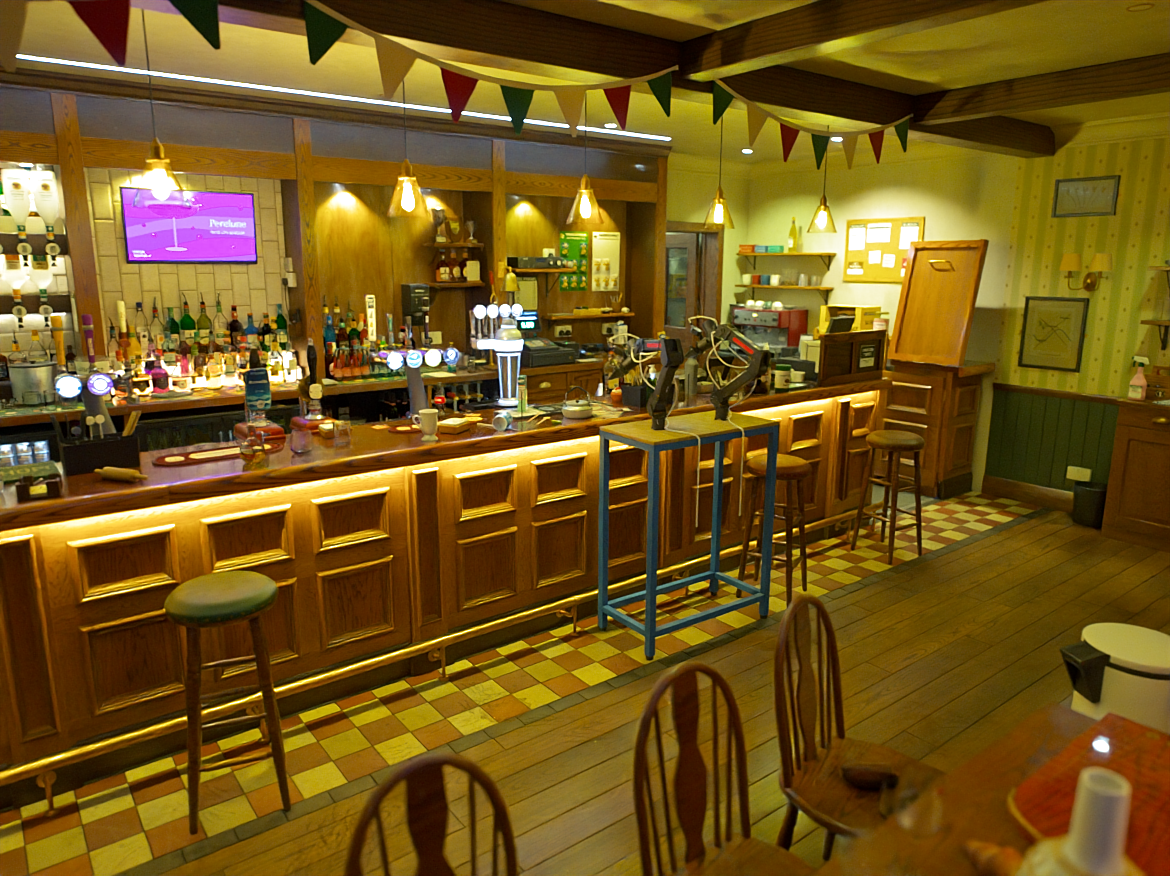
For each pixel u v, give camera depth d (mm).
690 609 4206
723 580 4294
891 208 6673
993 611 4194
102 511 2620
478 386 5741
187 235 4806
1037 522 5633
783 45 3033
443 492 3502
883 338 5283
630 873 2390
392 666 3471
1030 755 1734
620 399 4370
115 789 2761
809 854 2469
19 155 4052
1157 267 5082
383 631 3413
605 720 3186
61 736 2722
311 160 4914
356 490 3255
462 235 5868
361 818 1399
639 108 4957
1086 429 5705
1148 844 1441
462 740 3050
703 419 3939
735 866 1814
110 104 4253
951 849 1455
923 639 3880
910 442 4738
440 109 4949
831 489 5227
